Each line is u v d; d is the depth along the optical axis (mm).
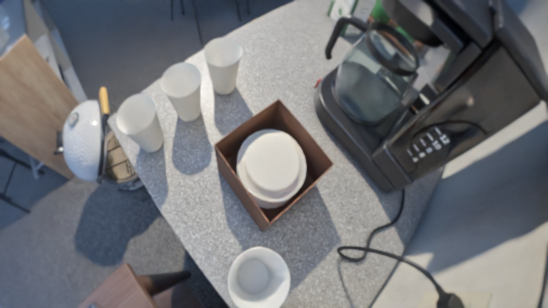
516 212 158
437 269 256
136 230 1250
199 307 955
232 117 440
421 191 401
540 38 199
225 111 444
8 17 657
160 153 414
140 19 1852
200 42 1726
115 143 1088
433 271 262
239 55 398
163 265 1195
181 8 1790
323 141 429
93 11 1953
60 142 714
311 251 364
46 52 1001
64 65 1469
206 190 393
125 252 1207
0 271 1088
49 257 1162
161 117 438
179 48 1703
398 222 380
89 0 2047
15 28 610
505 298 117
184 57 1669
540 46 196
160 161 409
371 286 343
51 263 1151
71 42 1790
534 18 236
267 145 352
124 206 1292
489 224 200
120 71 1630
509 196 184
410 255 352
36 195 1288
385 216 383
